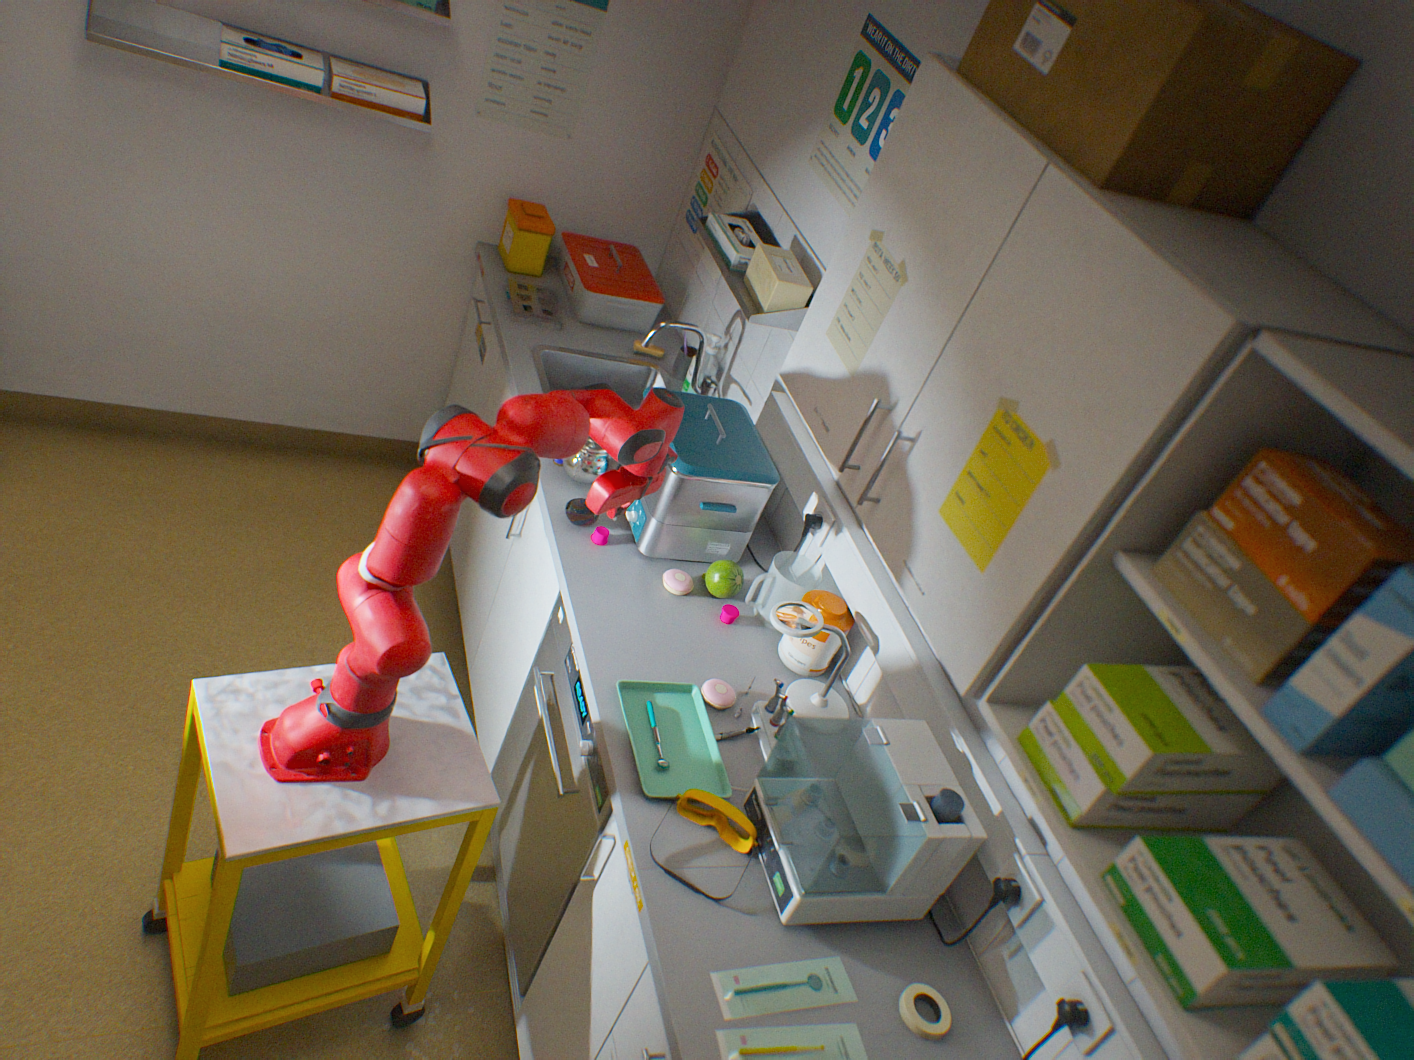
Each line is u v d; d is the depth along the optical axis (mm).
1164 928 1357
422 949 2422
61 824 2671
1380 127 1548
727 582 2556
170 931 2356
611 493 2237
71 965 2453
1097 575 1511
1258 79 1530
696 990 1824
